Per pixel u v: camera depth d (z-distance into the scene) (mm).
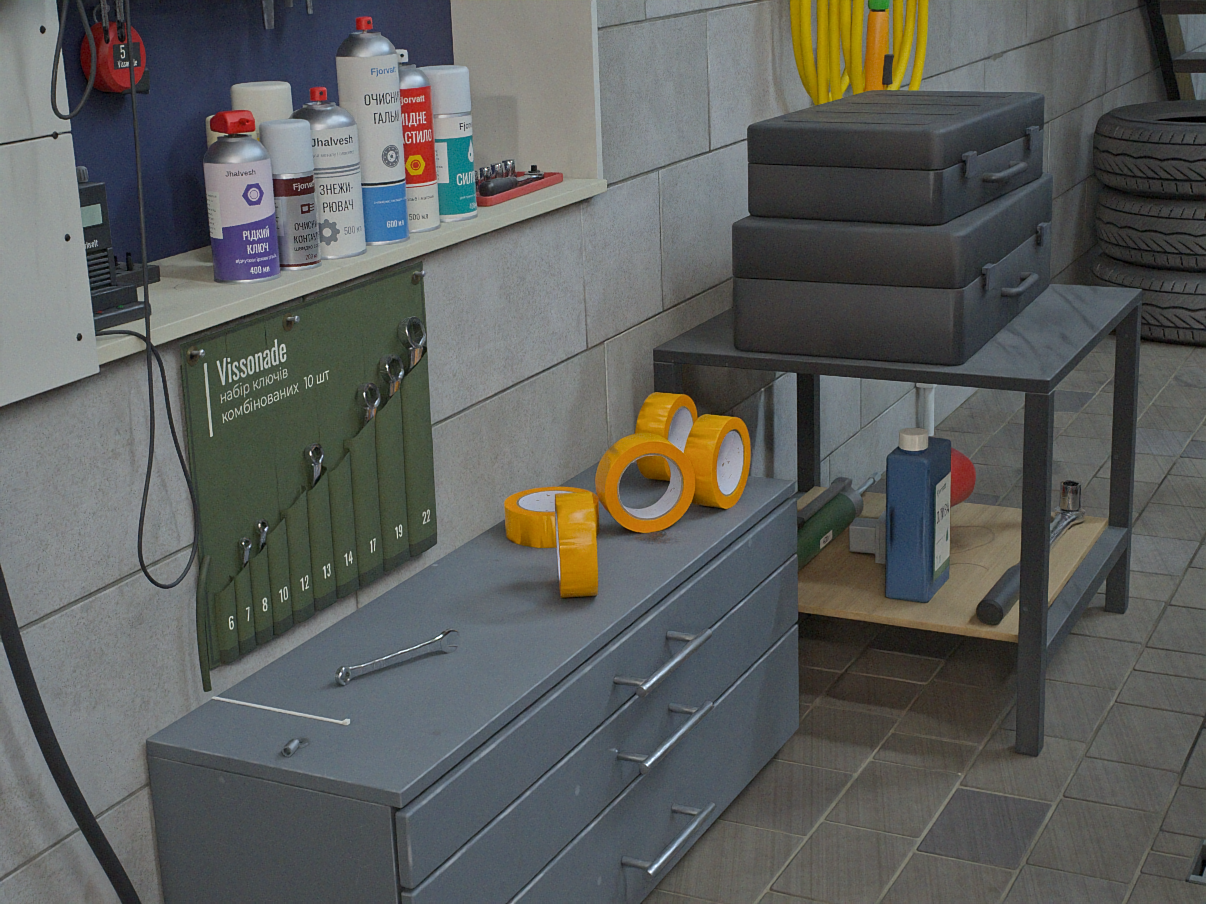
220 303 1717
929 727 2498
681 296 2663
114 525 1630
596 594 1969
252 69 2060
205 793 1671
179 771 1678
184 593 1726
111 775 1659
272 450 1816
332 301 1880
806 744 2463
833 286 2375
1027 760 2394
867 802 2302
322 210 1894
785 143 2399
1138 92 5416
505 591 2012
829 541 2722
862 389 3429
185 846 1700
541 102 2391
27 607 1544
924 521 2480
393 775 1597
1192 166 4304
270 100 1955
